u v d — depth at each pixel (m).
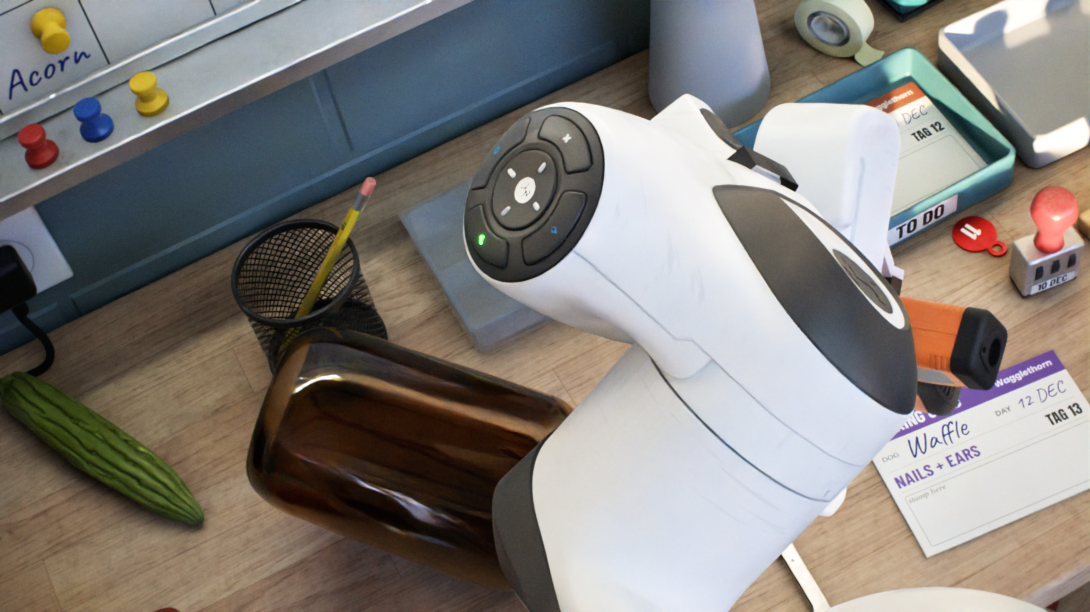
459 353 1.111
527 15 1.179
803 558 0.990
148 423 1.111
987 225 1.113
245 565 1.037
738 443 0.586
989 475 1.003
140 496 1.051
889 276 0.855
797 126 0.786
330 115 1.162
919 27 1.230
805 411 0.580
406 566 1.022
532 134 0.618
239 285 1.170
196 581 1.035
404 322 1.132
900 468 1.014
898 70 1.186
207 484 1.076
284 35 1.033
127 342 1.153
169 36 1.023
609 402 0.616
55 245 1.110
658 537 0.598
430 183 1.202
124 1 0.988
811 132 0.780
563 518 0.610
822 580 0.980
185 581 1.036
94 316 1.171
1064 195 1.018
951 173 1.132
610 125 0.609
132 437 1.072
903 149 1.150
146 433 1.106
